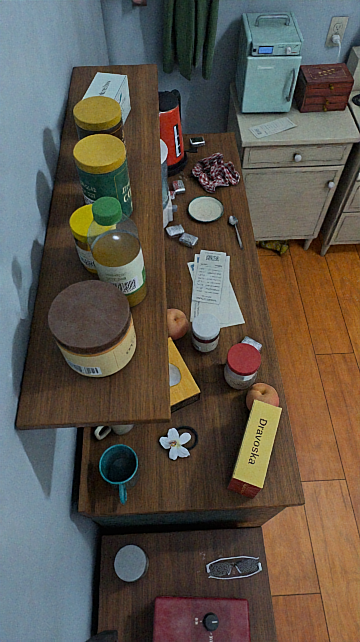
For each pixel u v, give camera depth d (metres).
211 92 2.036
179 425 1.004
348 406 1.921
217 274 1.240
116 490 0.927
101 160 0.682
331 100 1.800
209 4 1.620
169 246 1.303
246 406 1.028
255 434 0.864
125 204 0.765
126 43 1.833
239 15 1.763
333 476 1.760
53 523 0.754
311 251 2.413
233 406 1.028
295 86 1.869
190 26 1.636
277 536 1.643
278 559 1.601
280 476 0.941
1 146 0.591
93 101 0.770
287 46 1.595
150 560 1.064
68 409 0.600
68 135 0.936
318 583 1.560
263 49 1.601
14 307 0.613
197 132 2.213
